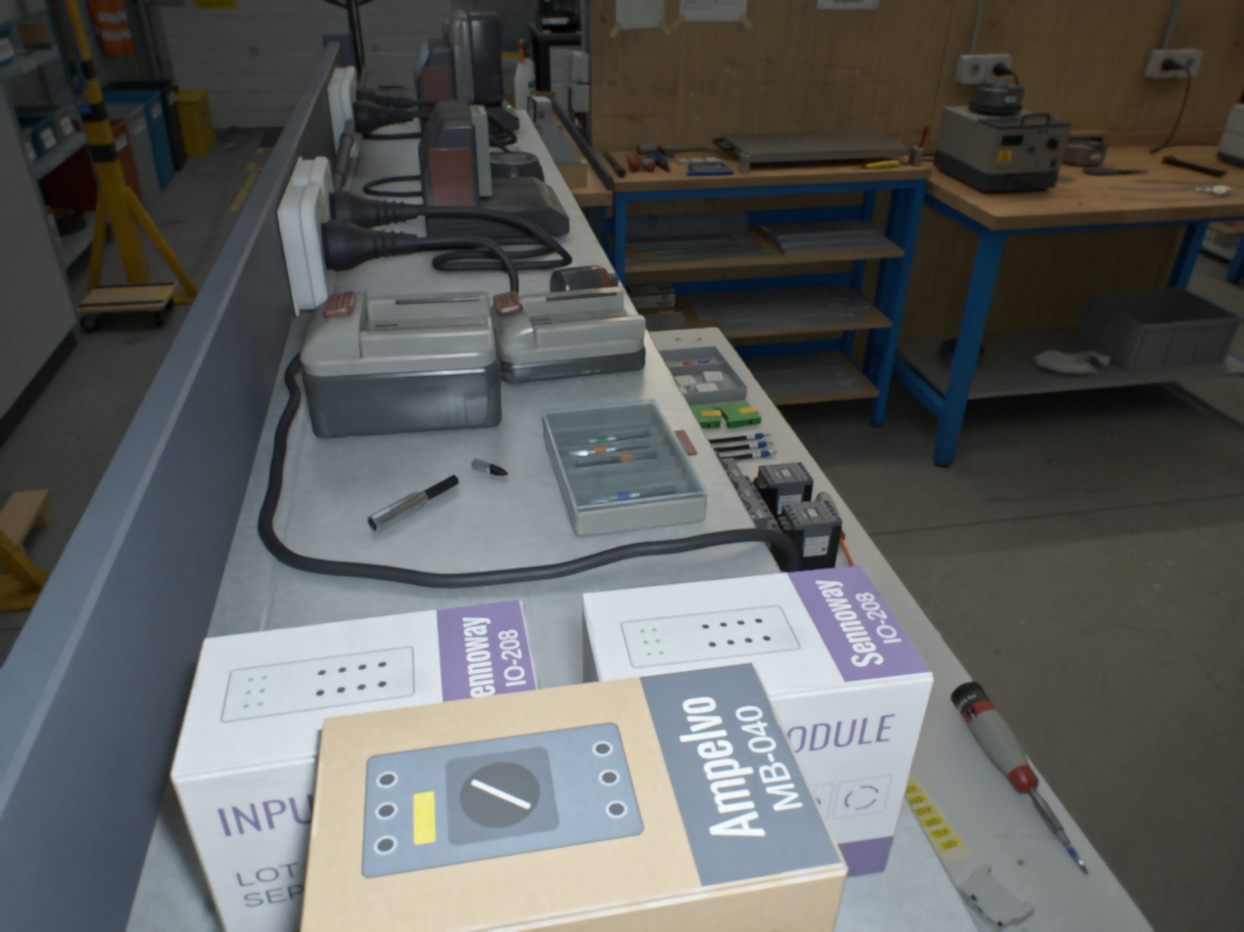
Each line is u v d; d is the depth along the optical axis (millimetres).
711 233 3086
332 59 1212
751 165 2834
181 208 5505
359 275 839
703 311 3118
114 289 4055
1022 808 833
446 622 296
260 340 568
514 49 7272
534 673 278
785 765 223
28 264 3390
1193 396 3516
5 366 3141
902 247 2973
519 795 215
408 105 1217
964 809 831
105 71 6280
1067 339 3455
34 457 3070
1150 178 2924
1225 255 4754
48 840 240
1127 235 3510
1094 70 3153
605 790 217
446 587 456
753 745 229
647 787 217
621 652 285
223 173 6201
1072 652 2313
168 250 4149
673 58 2879
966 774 864
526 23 7390
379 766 222
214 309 479
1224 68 3238
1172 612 2447
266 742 254
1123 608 2459
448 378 572
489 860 201
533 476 550
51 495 2878
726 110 2991
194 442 405
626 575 470
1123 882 1774
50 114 4405
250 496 530
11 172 3325
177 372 415
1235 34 3182
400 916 190
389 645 287
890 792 304
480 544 492
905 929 310
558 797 215
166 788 357
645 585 464
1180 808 1920
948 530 2756
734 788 217
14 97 4856
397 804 213
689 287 3259
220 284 509
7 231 3250
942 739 900
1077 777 1984
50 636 268
